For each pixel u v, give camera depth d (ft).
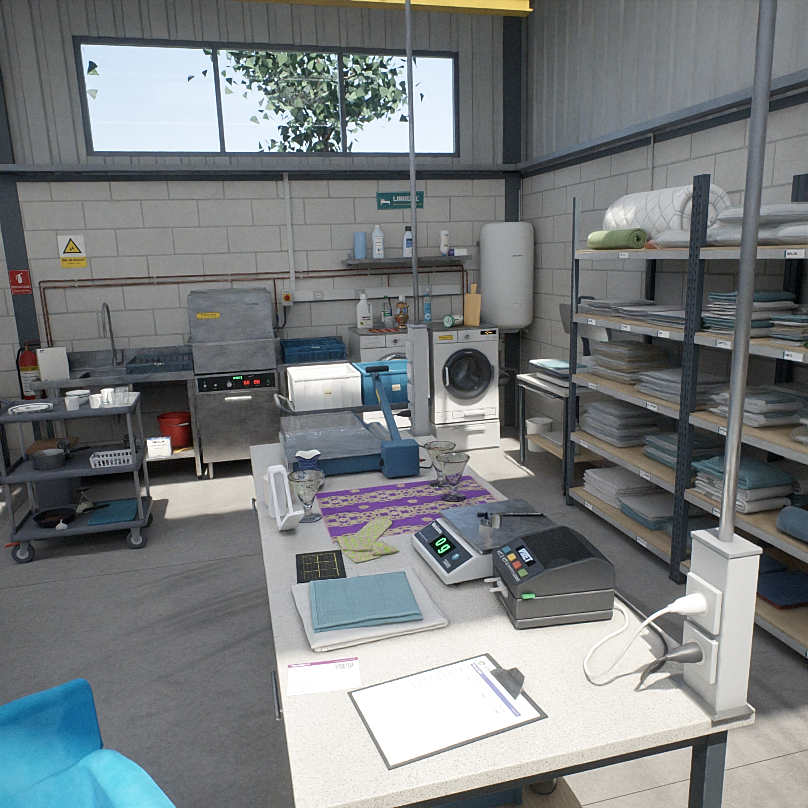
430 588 5.730
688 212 12.014
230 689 9.226
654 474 12.098
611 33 15.974
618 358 13.617
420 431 10.546
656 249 11.485
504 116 20.435
